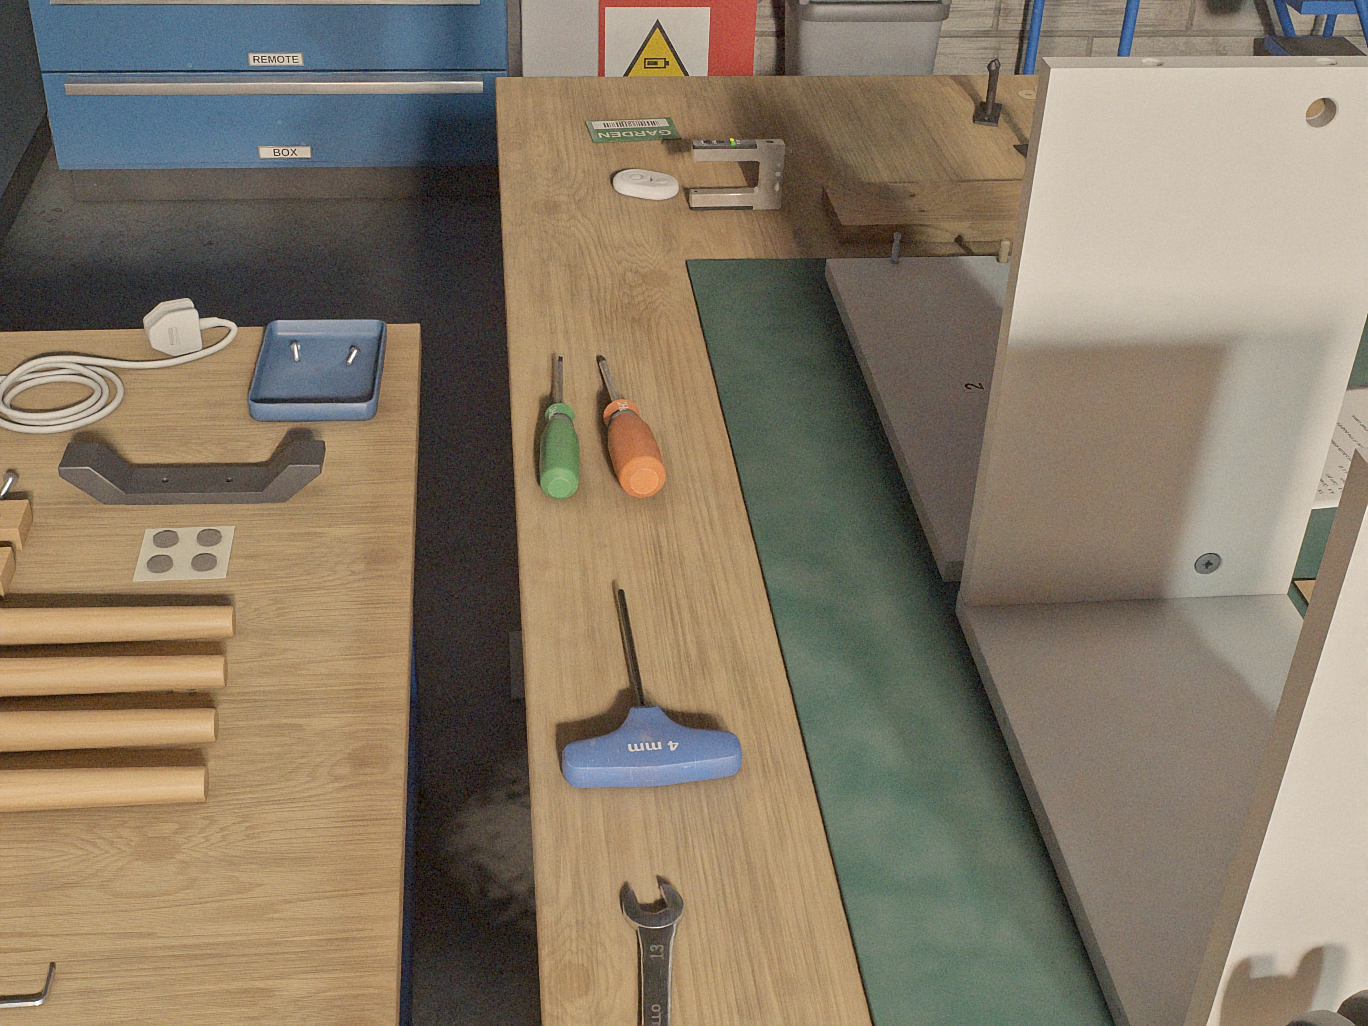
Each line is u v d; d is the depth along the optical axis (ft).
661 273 4.651
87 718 4.096
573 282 4.588
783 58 12.573
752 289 4.563
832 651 3.314
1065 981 2.663
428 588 8.071
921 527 3.672
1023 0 12.527
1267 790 2.060
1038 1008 2.618
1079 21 12.662
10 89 11.034
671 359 4.262
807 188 5.152
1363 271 3.031
